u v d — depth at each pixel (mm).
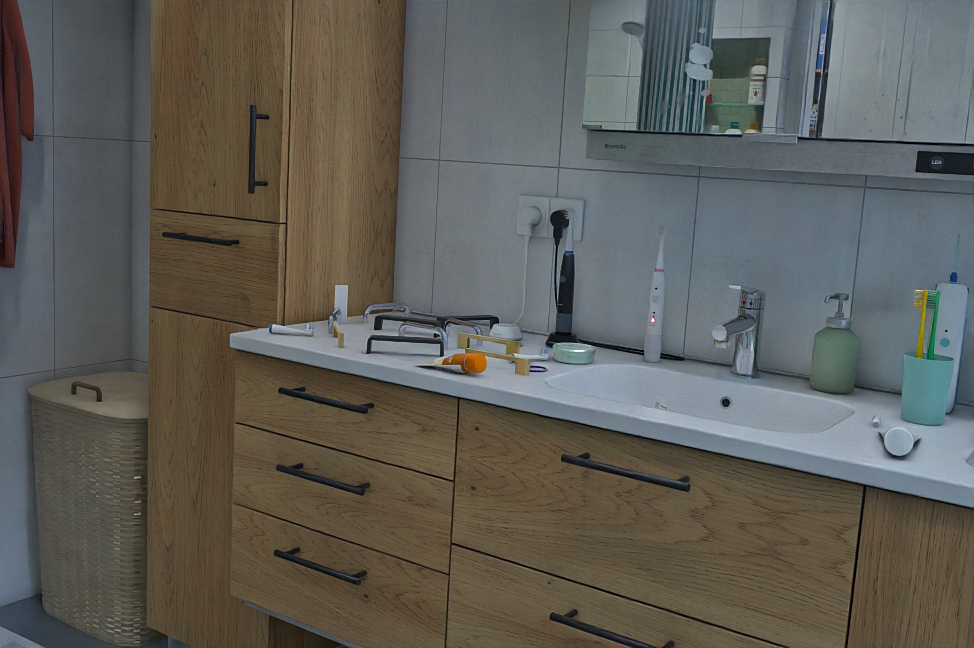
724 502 1450
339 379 1834
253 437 1971
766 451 1397
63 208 2694
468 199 2235
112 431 2435
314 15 2057
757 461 1407
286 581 1958
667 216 1982
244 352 1963
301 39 2037
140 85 2796
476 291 2246
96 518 2505
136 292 2890
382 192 2297
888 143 1608
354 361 1794
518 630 1669
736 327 1747
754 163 1728
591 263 2083
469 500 1699
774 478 1407
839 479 1361
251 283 2118
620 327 2060
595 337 2094
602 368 1876
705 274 1950
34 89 2585
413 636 1795
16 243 2570
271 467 1952
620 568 1553
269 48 2027
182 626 2348
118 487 2460
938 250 1719
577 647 1609
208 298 2195
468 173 2229
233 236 2134
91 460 2487
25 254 2625
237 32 2072
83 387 2542
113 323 2867
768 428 1746
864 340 1799
